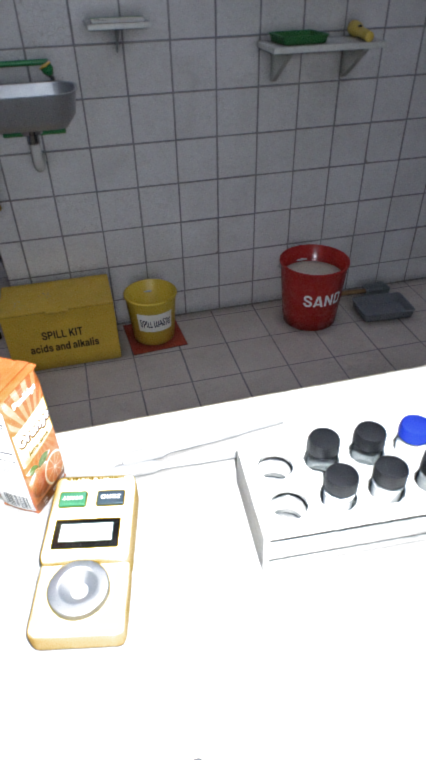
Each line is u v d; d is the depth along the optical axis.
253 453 0.427
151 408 1.882
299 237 2.265
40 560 0.370
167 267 2.198
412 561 0.395
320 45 1.677
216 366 2.061
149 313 2.055
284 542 0.390
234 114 1.901
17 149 1.797
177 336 2.214
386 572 0.388
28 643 0.354
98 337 2.036
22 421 0.384
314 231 2.265
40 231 1.981
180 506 0.437
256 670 0.338
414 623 0.359
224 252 2.222
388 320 2.287
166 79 1.780
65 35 1.640
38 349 2.004
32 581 0.388
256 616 0.365
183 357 2.112
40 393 0.401
